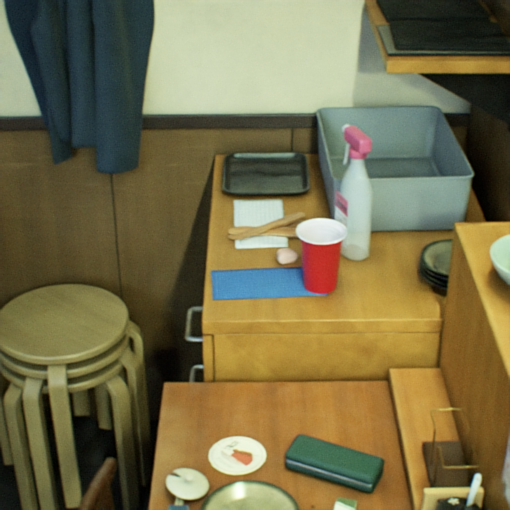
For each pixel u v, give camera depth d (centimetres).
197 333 279.1
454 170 225.3
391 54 195.0
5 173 254.8
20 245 265.2
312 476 165.6
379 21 215.2
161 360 283.6
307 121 247.0
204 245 265.4
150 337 279.7
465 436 163.6
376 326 186.8
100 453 281.5
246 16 235.2
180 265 268.3
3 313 248.1
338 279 198.5
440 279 194.4
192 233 263.6
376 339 188.3
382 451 170.9
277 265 203.3
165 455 170.3
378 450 171.1
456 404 171.3
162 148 251.7
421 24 207.1
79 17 225.0
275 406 181.7
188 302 274.1
